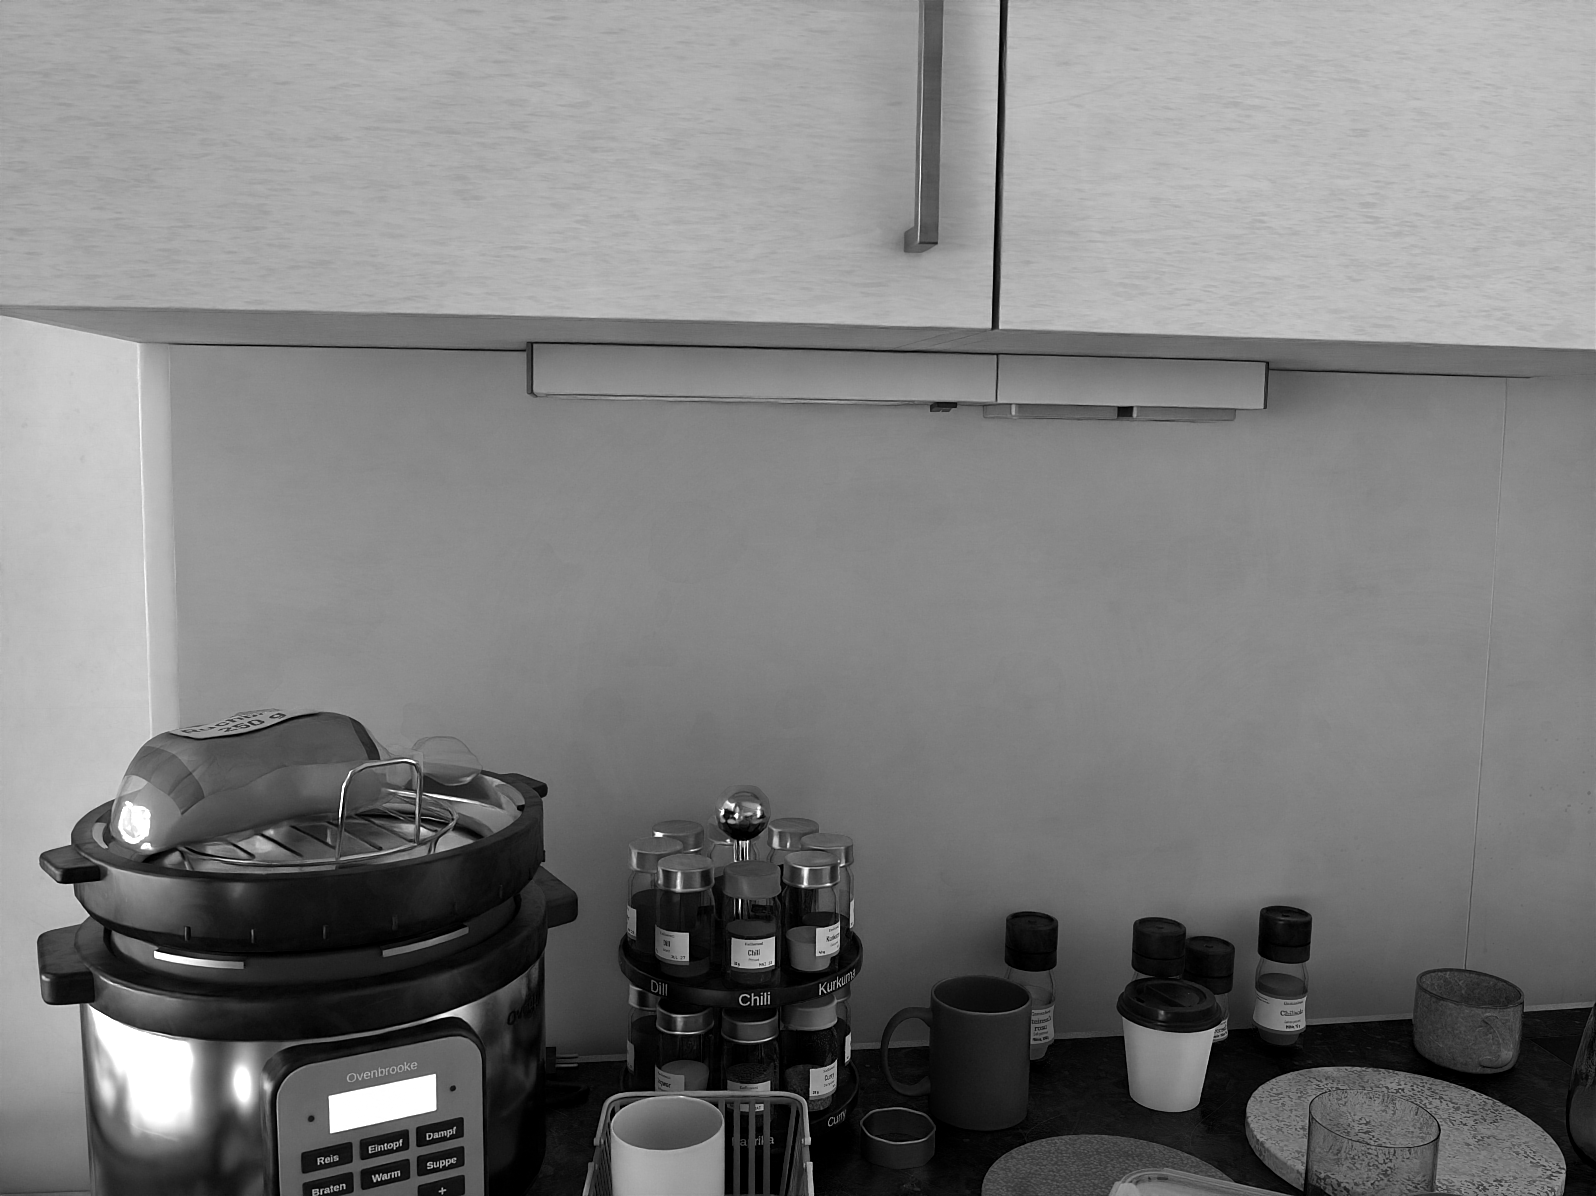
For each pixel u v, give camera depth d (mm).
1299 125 861
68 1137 1348
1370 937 1299
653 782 1184
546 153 798
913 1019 1242
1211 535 1232
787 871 1041
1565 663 1297
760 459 1167
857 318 834
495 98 790
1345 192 870
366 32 776
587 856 1183
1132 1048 1132
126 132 764
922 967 1237
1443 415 1251
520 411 1135
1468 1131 1060
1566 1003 1338
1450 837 1299
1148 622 1232
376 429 1120
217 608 1117
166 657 1122
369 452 1121
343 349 1110
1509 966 1324
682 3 799
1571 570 1287
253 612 1122
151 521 1109
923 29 783
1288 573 1246
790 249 824
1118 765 1243
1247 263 866
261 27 768
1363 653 1266
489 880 839
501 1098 862
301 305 788
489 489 1138
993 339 931
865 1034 1237
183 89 766
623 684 1171
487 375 1128
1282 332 874
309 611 1128
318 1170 766
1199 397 1099
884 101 822
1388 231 877
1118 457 1212
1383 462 1248
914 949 1234
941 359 1066
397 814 916
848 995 1105
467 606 1146
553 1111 1110
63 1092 1342
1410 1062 1217
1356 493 1247
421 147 788
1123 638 1231
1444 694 1282
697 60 804
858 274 831
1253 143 858
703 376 1042
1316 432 1236
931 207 795
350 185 784
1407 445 1249
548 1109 1113
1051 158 841
